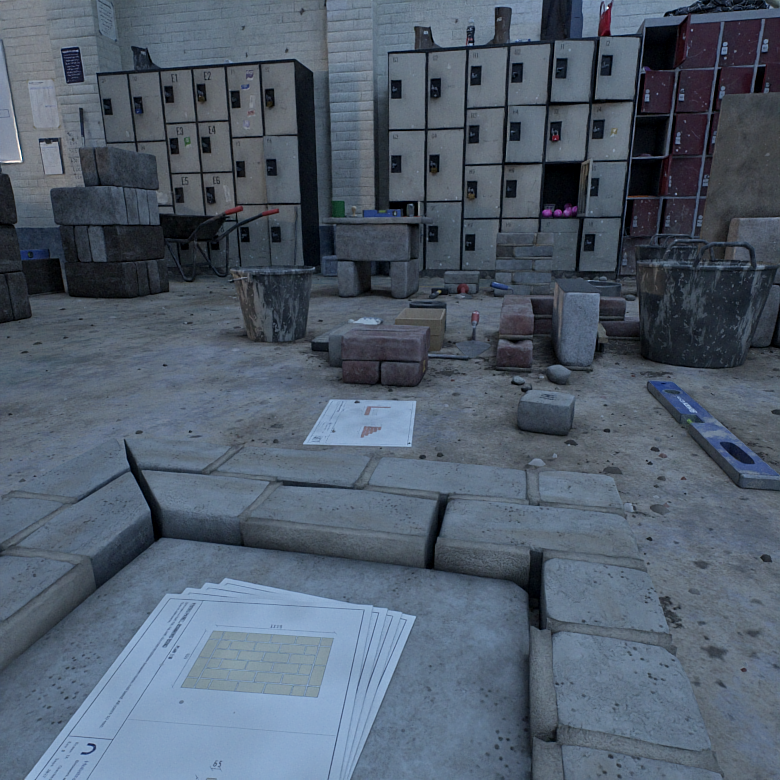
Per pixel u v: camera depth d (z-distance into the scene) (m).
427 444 1.089
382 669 0.471
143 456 0.846
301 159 4.744
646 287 1.711
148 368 1.698
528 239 3.274
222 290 3.859
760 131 1.842
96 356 1.863
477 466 0.803
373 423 1.205
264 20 4.867
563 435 1.127
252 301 2.026
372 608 0.546
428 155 4.477
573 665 0.437
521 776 0.381
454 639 0.508
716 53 3.897
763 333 1.921
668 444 1.083
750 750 0.449
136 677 0.462
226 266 4.866
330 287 4.019
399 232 3.254
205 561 0.630
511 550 0.598
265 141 4.641
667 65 4.248
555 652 0.451
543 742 0.374
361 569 0.614
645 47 4.322
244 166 4.820
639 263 1.728
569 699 0.406
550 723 0.388
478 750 0.400
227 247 4.810
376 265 5.106
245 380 1.557
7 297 2.553
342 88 4.724
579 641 0.463
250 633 0.511
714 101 4.321
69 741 0.404
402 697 0.446
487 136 4.348
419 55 4.290
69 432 1.164
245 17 4.894
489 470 0.790
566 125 4.211
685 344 1.655
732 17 3.817
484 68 4.225
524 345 1.629
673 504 0.848
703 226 1.968
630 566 0.566
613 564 0.569
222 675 0.463
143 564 0.625
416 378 1.472
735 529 0.777
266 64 4.554
